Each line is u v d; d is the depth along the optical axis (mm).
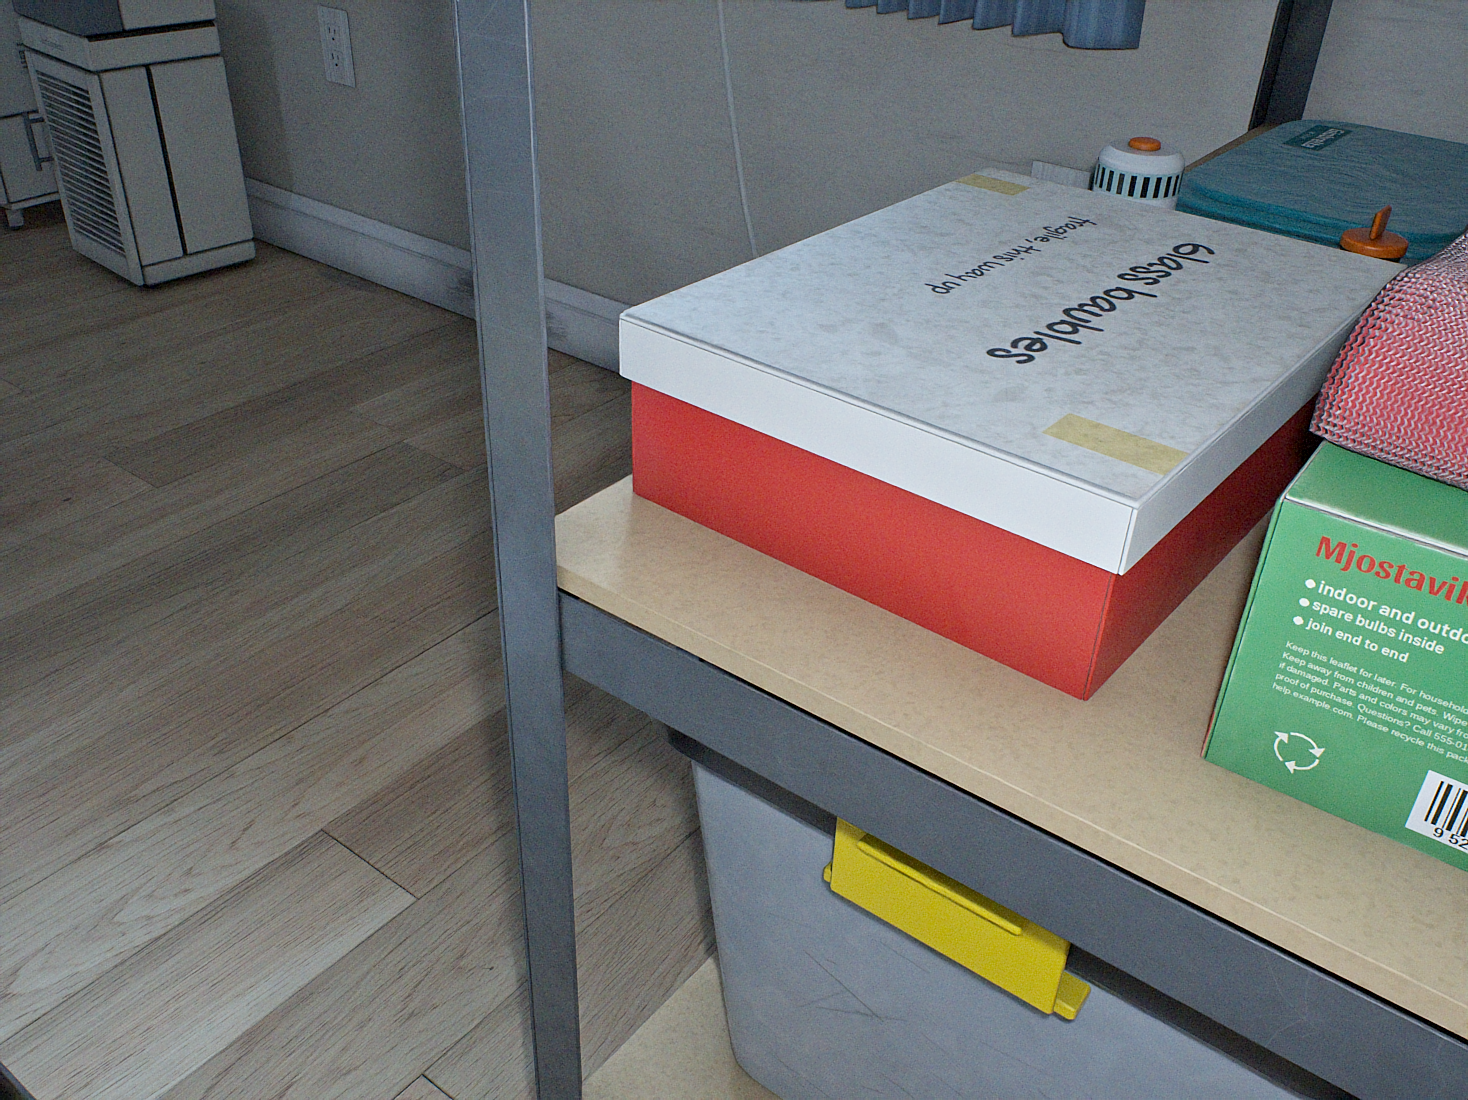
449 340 2031
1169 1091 547
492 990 992
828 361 501
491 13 422
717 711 505
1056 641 464
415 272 2141
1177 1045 529
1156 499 430
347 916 1049
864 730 461
